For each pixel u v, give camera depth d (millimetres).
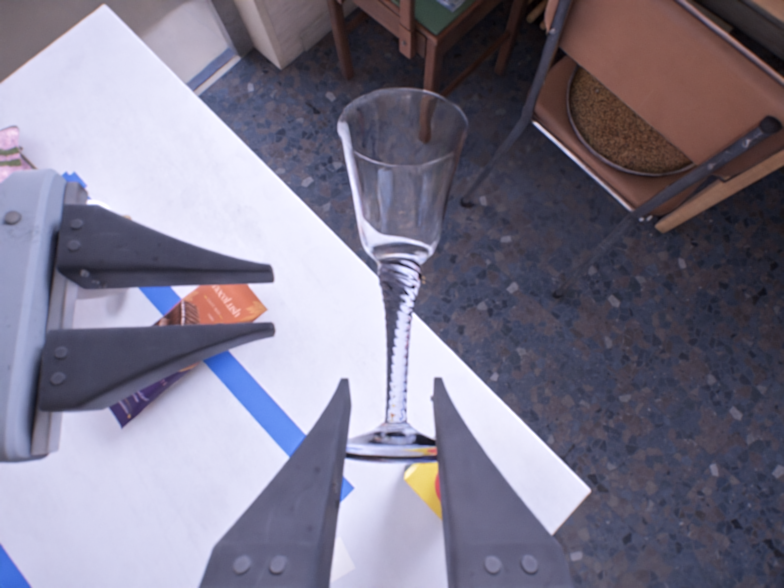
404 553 421
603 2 529
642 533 1110
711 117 527
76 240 173
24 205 170
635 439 1158
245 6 1223
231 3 1262
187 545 427
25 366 157
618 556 1100
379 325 468
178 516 433
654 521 1115
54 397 156
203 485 438
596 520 1119
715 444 1150
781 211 1280
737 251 1258
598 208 1295
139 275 183
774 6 690
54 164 517
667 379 1188
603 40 572
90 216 177
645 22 504
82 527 433
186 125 524
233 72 1422
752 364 1190
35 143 524
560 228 1284
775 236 1264
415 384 454
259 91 1404
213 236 493
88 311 479
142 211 502
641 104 602
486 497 130
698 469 1138
